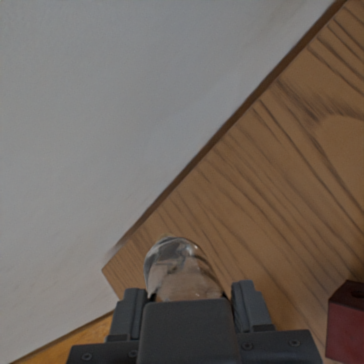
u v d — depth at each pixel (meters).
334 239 0.411
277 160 0.431
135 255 0.557
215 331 0.153
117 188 0.451
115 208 0.494
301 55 0.403
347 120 0.389
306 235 0.426
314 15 0.401
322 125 0.402
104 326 1.773
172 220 0.515
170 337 0.151
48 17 0.221
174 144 0.448
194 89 0.377
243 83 0.428
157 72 0.321
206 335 0.151
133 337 0.200
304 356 0.170
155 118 0.377
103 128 0.339
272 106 0.426
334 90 0.392
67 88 0.274
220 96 0.420
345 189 0.399
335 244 0.411
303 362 0.167
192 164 0.530
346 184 0.398
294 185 0.425
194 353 0.143
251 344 0.178
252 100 0.479
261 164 0.442
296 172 0.422
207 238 0.491
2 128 0.268
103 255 0.614
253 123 0.440
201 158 0.532
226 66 0.378
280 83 0.418
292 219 0.431
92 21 0.241
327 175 0.406
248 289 0.227
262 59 0.410
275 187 0.437
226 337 0.149
